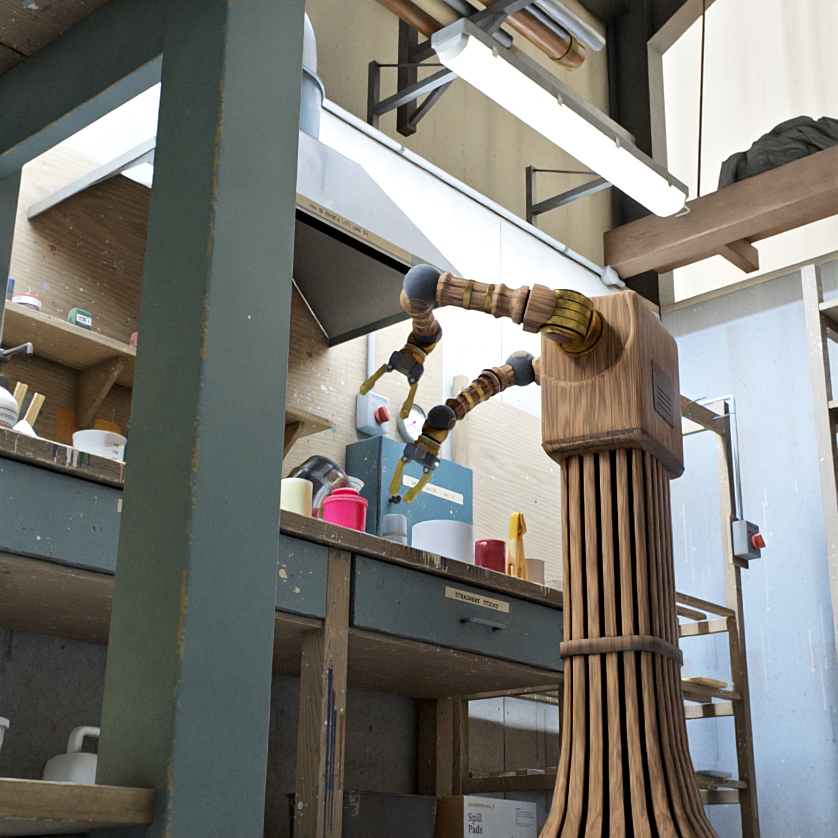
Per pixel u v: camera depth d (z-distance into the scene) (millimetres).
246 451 839
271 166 915
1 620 2672
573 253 4879
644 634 2686
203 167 883
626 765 2621
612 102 5880
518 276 4611
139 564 814
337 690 2707
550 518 4389
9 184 1209
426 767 3632
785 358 4908
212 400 826
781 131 4874
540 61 5499
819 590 4578
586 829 2581
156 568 801
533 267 4698
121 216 3260
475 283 2863
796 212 4629
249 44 924
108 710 796
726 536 4211
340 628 2752
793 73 5557
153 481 827
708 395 5091
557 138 4221
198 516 797
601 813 2583
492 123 5133
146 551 813
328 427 3418
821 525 4636
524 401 4474
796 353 4882
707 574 4888
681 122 5906
